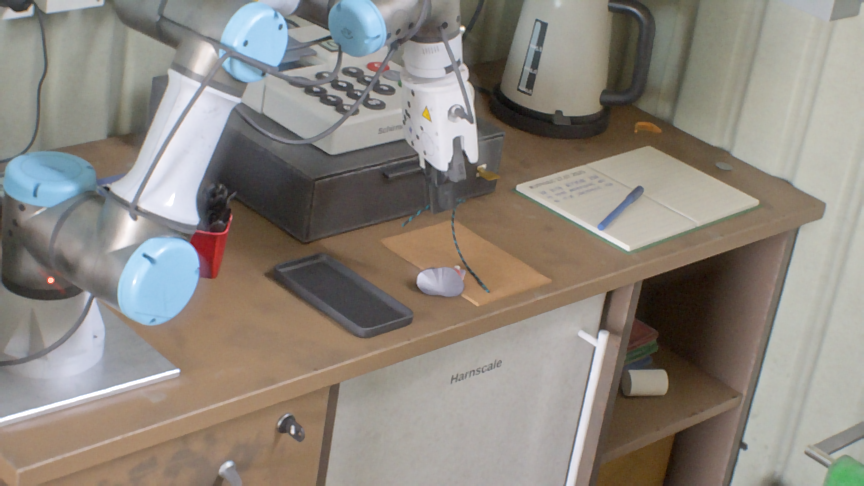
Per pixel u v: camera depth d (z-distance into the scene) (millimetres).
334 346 1981
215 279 2076
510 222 2328
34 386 1804
